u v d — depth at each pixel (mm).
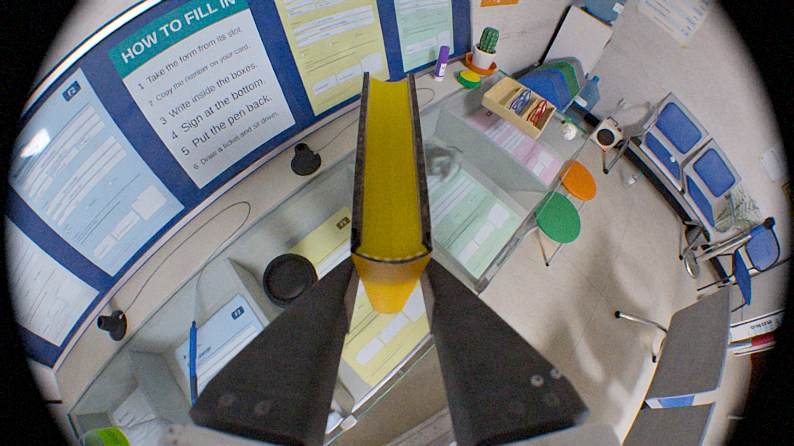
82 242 227
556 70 1140
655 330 1200
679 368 582
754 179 827
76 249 219
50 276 180
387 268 116
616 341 1167
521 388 59
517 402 54
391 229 120
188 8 206
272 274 261
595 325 1207
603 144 1853
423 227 117
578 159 1771
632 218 1584
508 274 1306
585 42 1195
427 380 1055
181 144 312
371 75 505
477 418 52
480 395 58
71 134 161
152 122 259
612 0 1114
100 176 224
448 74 626
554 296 1270
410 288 177
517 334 83
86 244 234
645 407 714
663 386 609
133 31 167
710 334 506
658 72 1209
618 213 1584
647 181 1819
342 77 462
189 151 328
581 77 1299
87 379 218
